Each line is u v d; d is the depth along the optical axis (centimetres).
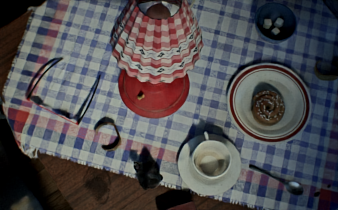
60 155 127.0
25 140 127.7
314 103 134.0
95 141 128.4
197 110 132.0
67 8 139.4
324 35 140.3
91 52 135.7
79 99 131.6
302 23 141.1
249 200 125.5
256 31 136.6
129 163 127.1
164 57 102.9
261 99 129.2
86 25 138.1
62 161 126.6
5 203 151.5
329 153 130.0
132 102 130.0
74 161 126.6
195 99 132.9
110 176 126.0
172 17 95.3
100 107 131.2
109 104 131.5
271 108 128.8
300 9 142.4
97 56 135.4
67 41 136.4
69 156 127.0
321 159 129.4
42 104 130.8
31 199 153.0
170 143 129.1
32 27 137.3
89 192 124.6
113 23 138.5
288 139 128.8
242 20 140.5
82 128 129.3
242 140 130.1
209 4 141.6
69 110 130.6
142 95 127.4
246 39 138.8
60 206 196.5
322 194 126.7
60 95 131.7
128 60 106.3
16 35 136.5
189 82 133.3
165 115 130.2
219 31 139.1
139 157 127.7
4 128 205.0
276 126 131.0
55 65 134.2
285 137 129.1
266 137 129.0
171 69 105.8
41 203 153.2
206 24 139.6
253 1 142.5
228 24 139.9
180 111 131.7
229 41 138.4
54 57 134.8
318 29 140.8
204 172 125.6
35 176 199.6
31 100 131.0
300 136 131.1
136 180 126.0
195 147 127.6
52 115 130.0
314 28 140.8
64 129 129.0
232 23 140.1
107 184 125.4
